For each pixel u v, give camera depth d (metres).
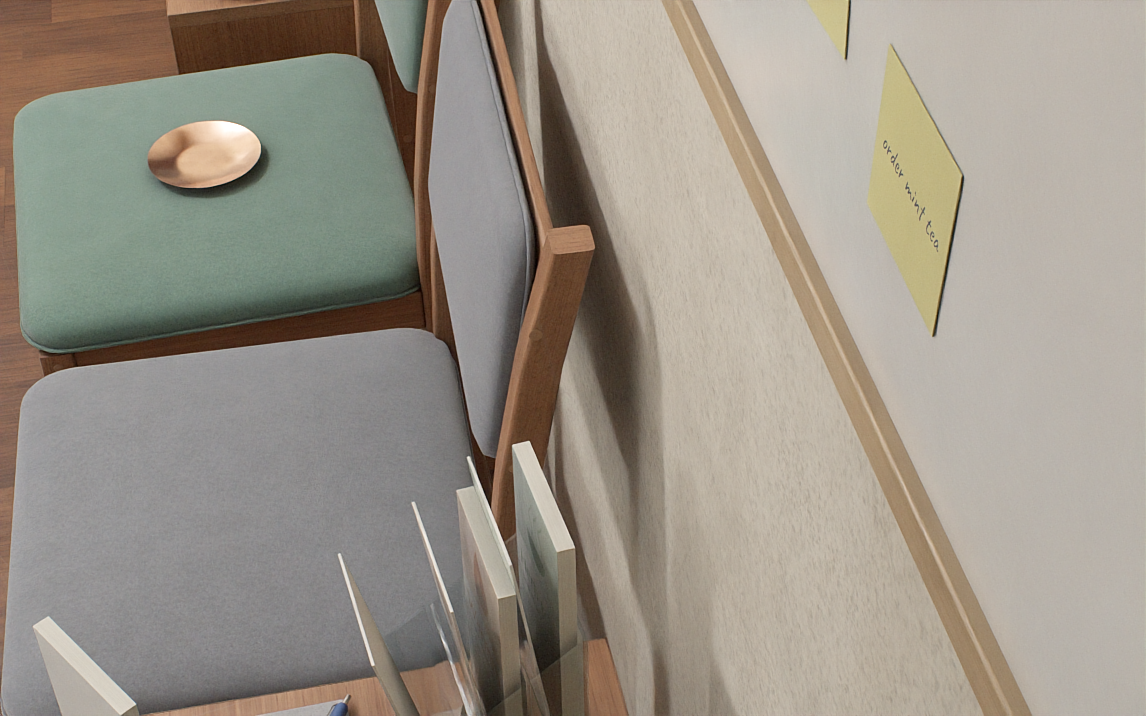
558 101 1.563
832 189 0.784
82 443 1.727
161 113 2.104
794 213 0.848
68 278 1.903
